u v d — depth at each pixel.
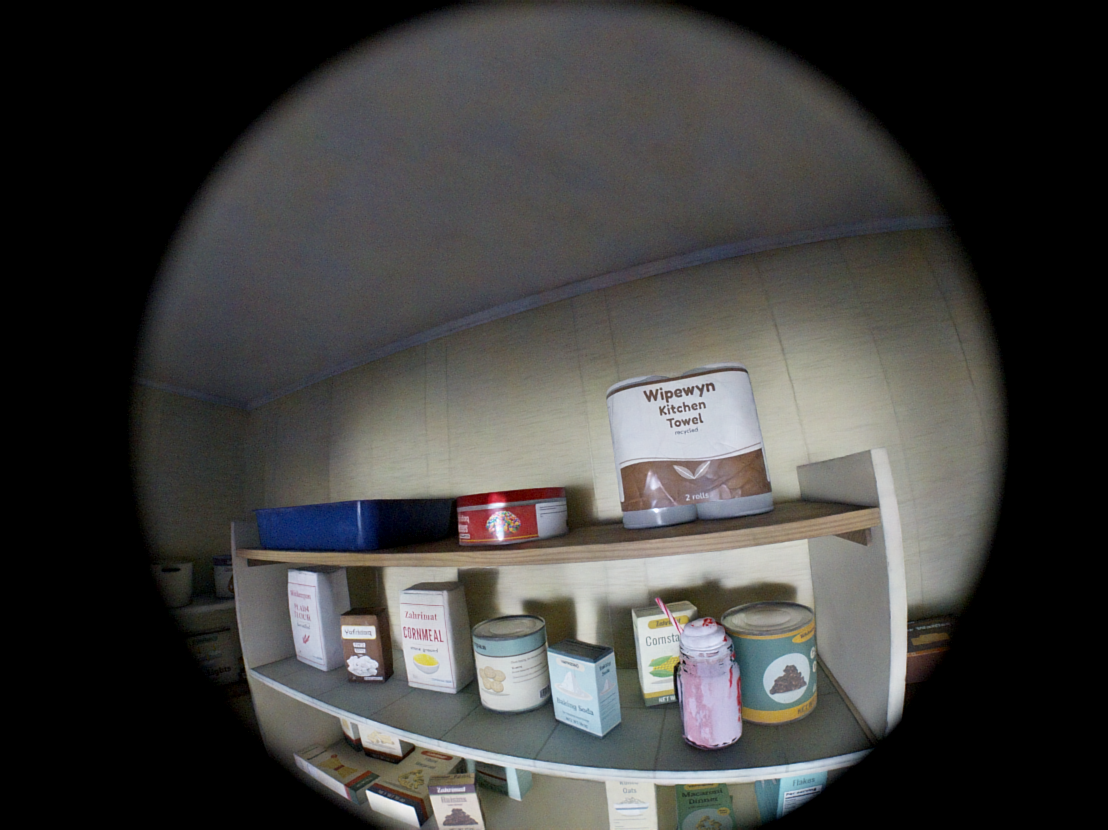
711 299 0.709
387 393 0.961
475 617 0.769
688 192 0.560
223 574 0.893
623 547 0.390
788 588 0.580
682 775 0.320
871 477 0.322
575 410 0.769
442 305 0.830
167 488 0.875
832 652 0.452
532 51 0.314
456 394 0.879
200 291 0.574
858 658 0.356
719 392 0.498
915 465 0.532
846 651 0.397
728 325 0.690
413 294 0.769
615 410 0.554
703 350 0.700
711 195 0.567
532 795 0.572
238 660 0.888
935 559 0.491
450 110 0.377
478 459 0.829
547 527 0.539
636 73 0.350
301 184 0.428
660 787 0.558
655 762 0.347
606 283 0.775
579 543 0.428
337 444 1.002
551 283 0.800
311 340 0.879
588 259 0.728
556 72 0.344
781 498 0.610
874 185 0.506
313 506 0.580
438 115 0.381
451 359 0.902
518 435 0.804
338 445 1.000
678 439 0.507
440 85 0.340
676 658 0.494
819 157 0.464
